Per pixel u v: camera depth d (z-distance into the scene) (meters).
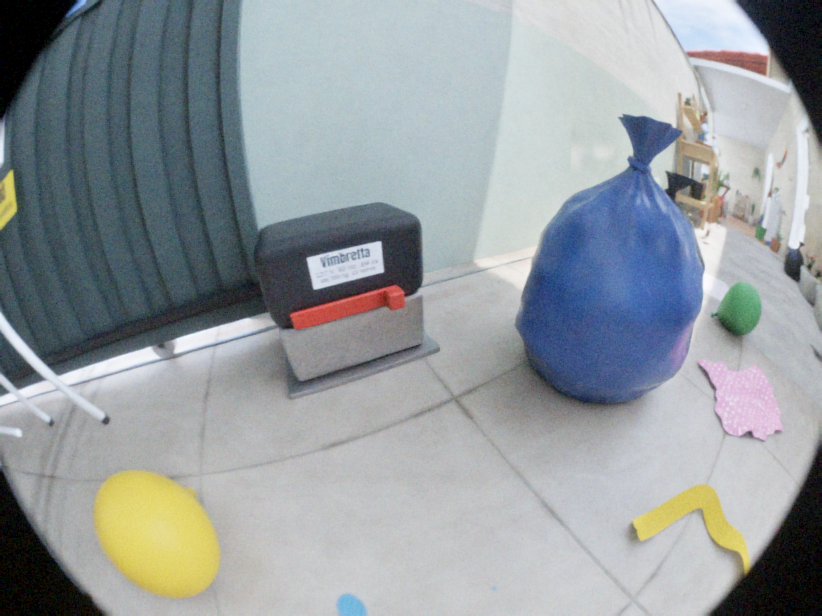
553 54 0.676
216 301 0.514
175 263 0.462
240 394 0.452
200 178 0.421
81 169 0.246
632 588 0.100
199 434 0.357
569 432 0.348
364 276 0.425
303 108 0.516
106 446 0.261
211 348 0.573
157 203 0.391
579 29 0.645
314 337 0.438
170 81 0.291
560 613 0.115
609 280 0.286
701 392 0.318
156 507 0.128
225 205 0.472
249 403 0.434
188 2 0.195
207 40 0.278
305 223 0.431
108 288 0.391
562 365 0.341
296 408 0.431
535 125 0.792
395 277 0.450
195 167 0.406
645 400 0.357
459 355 0.535
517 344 0.547
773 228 1.475
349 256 0.400
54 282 0.270
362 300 0.429
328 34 0.439
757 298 0.315
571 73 0.743
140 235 0.402
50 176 0.178
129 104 0.259
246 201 0.481
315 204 0.637
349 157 0.619
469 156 0.751
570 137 0.882
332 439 0.379
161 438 0.328
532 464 0.315
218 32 0.280
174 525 0.129
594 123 0.907
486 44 0.588
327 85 0.510
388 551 0.228
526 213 0.945
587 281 0.311
